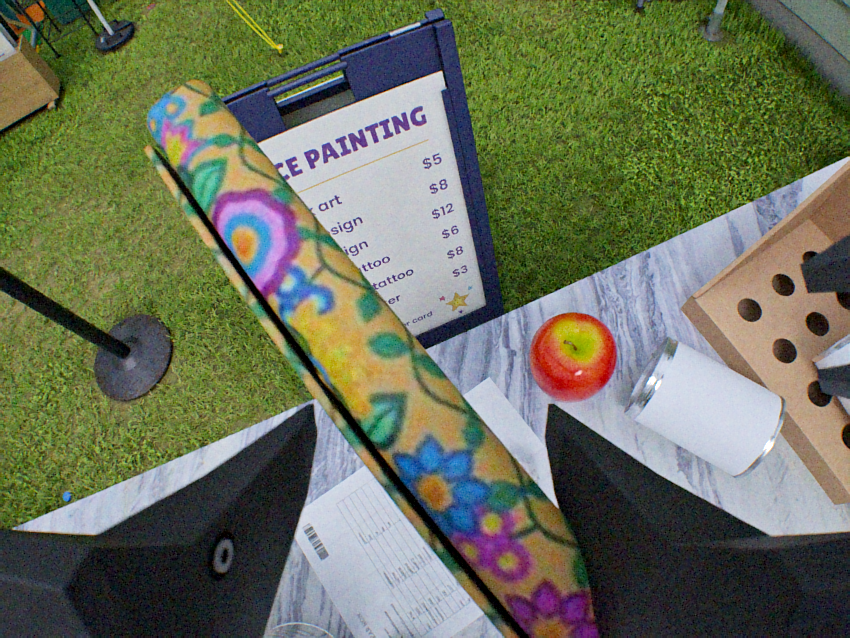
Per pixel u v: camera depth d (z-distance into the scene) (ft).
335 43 6.708
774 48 5.930
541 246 5.140
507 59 6.190
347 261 0.399
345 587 1.407
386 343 0.367
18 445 4.877
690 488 1.410
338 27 6.850
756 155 5.229
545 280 4.984
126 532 0.229
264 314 0.405
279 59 6.813
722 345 1.513
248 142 0.429
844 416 1.329
